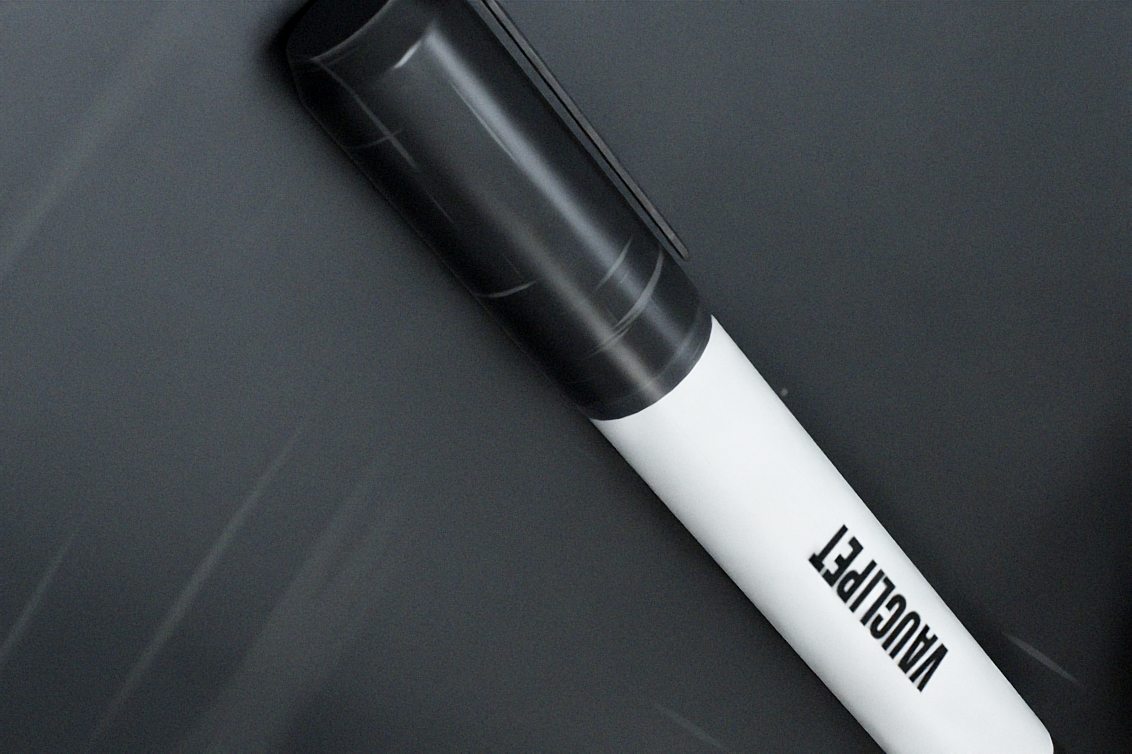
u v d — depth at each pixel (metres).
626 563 0.223
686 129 0.208
